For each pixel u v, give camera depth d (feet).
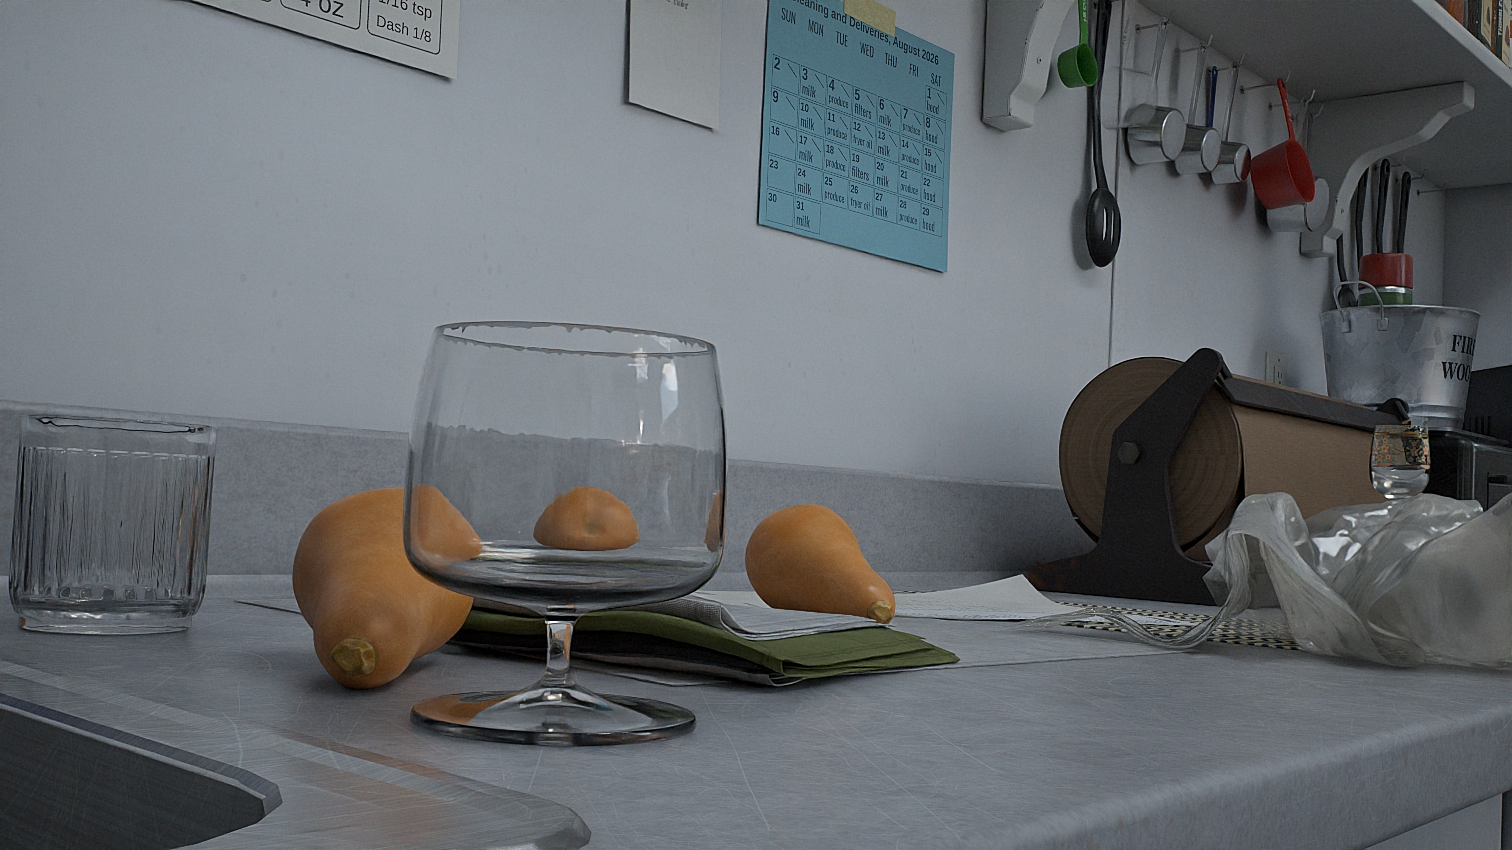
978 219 4.767
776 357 4.018
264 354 2.872
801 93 4.085
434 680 1.692
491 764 1.194
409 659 1.598
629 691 1.681
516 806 0.986
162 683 1.559
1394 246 7.749
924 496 4.420
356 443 2.945
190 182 2.757
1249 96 6.359
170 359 2.729
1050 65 5.105
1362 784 1.569
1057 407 5.146
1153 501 4.175
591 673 1.831
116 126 2.652
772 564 2.677
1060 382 5.161
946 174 4.616
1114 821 1.158
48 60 2.562
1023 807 1.127
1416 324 5.930
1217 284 6.121
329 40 2.964
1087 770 1.306
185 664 1.723
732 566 3.780
